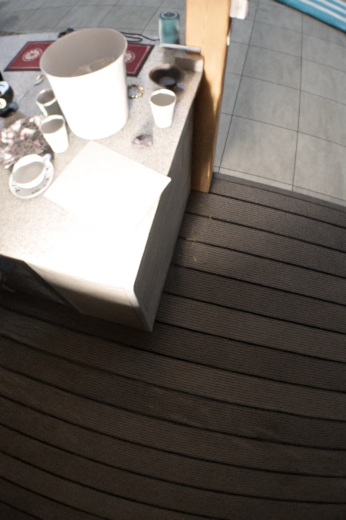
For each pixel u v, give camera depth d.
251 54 2.534
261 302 1.895
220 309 1.883
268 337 1.836
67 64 0.983
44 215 1.024
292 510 1.527
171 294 1.936
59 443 1.657
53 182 1.060
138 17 2.732
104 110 0.989
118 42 0.913
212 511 1.542
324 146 2.226
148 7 2.798
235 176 2.138
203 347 1.822
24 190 1.044
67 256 0.982
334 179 2.141
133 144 1.087
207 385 1.760
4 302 1.896
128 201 1.034
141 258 0.991
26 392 1.738
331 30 2.737
